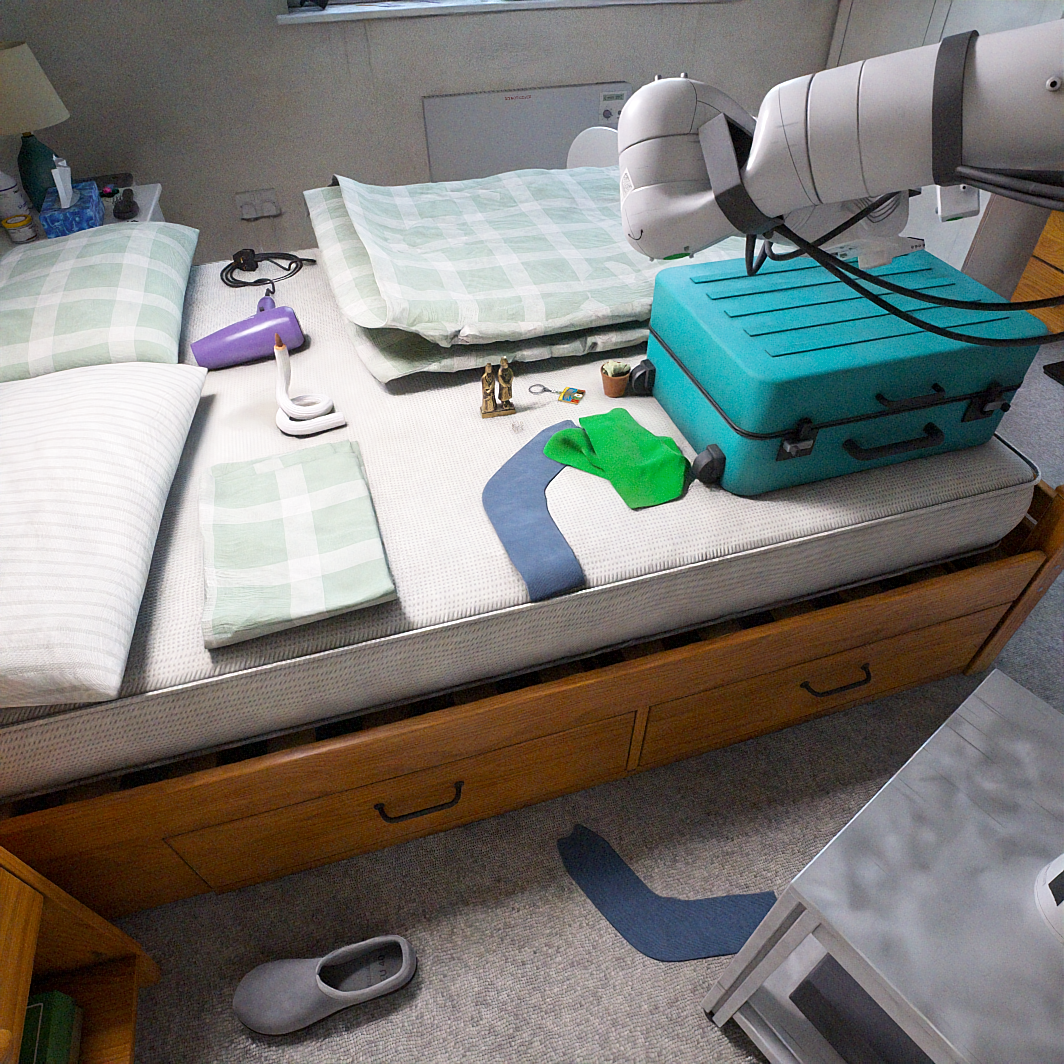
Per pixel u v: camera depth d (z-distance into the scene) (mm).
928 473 1114
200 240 2598
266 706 916
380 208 1596
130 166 2367
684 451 1147
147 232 1505
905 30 2399
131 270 1370
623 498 1060
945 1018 559
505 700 991
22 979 713
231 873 1092
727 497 1068
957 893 630
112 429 979
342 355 1369
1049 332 2482
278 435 1187
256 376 1322
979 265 2418
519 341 1289
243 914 1119
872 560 1121
